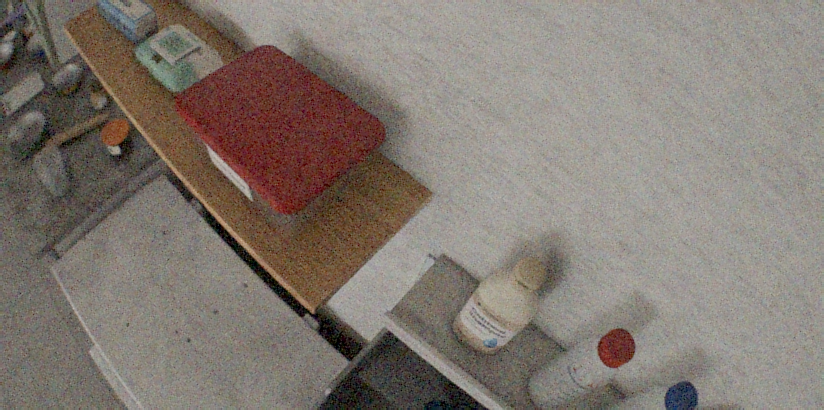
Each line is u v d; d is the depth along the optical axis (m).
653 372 0.590
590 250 0.544
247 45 0.755
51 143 1.209
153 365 1.035
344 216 0.621
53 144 1.214
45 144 1.200
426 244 0.765
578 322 0.637
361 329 1.216
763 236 0.368
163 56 0.662
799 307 0.368
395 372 0.983
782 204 0.336
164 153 0.615
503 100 0.498
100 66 0.687
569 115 0.455
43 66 1.438
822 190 0.296
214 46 0.763
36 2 0.663
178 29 0.709
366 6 0.535
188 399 1.013
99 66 0.686
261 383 1.090
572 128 0.462
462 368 0.647
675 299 0.493
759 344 0.432
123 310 1.092
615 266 0.531
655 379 0.596
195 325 1.130
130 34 0.718
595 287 0.574
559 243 0.572
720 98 0.333
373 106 0.643
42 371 1.545
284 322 1.198
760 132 0.320
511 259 0.651
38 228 1.078
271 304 1.218
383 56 0.571
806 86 0.265
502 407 0.606
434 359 0.640
